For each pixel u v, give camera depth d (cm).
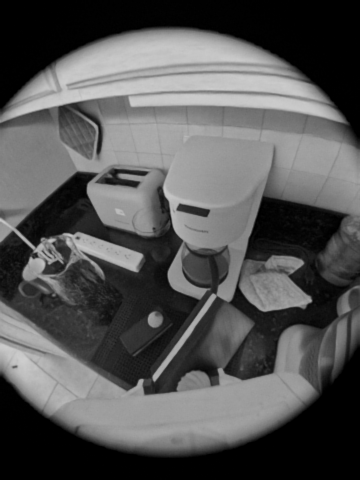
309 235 59.6
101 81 22.1
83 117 58.7
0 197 59.0
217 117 47.4
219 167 31.9
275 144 46.5
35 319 52.5
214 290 40.4
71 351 46.0
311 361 25.5
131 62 18.4
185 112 49.6
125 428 10.7
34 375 119.0
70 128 64.4
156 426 10.7
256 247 58.9
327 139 39.7
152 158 66.0
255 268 53.5
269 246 59.1
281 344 38.8
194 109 48.1
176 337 21.5
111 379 41.3
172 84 20.6
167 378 17.9
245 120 45.2
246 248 55.4
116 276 59.0
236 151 34.9
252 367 39.3
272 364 38.9
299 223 59.3
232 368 39.5
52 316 52.7
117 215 63.9
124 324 48.9
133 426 10.7
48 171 74.1
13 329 71.7
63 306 54.4
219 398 12.5
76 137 66.8
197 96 22.1
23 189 66.3
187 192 28.5
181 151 37.3
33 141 64.4
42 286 53.9
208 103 22.3
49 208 77.1
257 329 44.3
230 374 38.8
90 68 20.3
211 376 17.3
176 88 20.8
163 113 52.1
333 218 52.4
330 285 48.1
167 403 12.8
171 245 64.2
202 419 10.7
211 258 38.7
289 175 51.1
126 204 57.3
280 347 38.6
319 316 43.6
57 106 62.9
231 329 19.4
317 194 51.1
